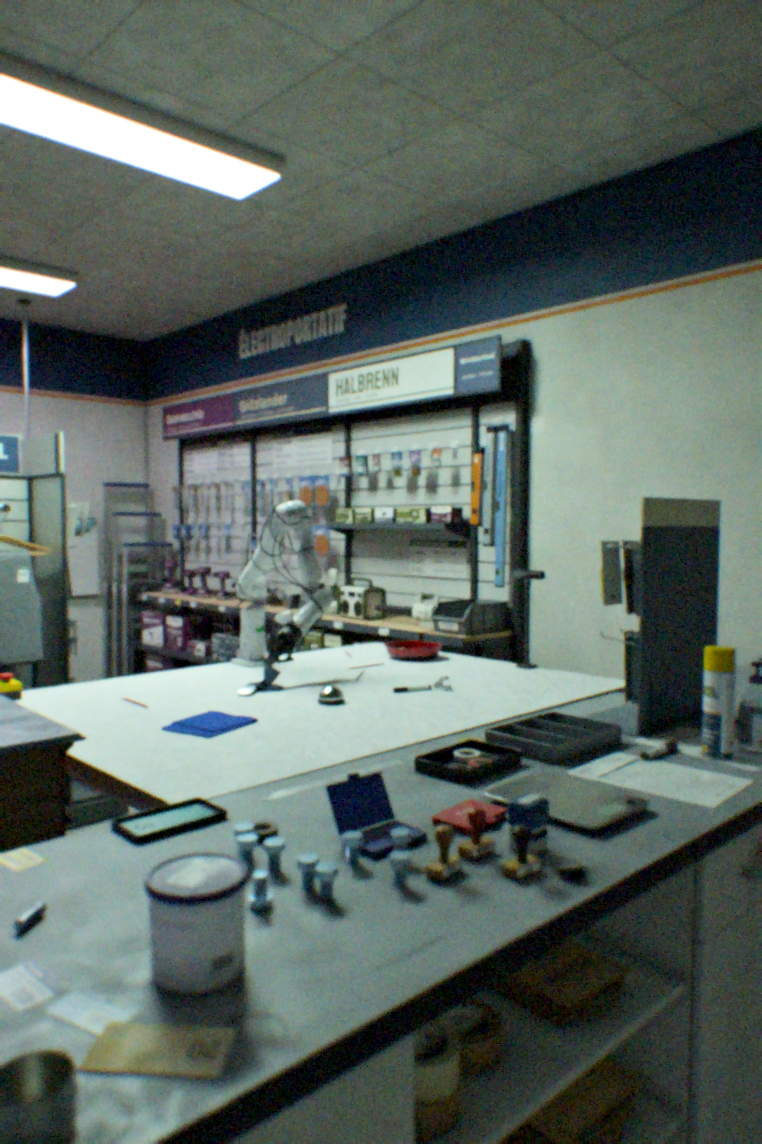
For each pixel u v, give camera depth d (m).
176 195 3.775
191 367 6.283
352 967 0.927
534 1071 1.167
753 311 3.175
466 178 3.588
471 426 4.163
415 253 4.491
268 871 1.183
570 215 3.760
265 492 5.565
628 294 3.561
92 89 2.834
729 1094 1.490
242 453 5.744
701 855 1.323
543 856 1.237
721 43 2.579
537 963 1.382
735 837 1.410
